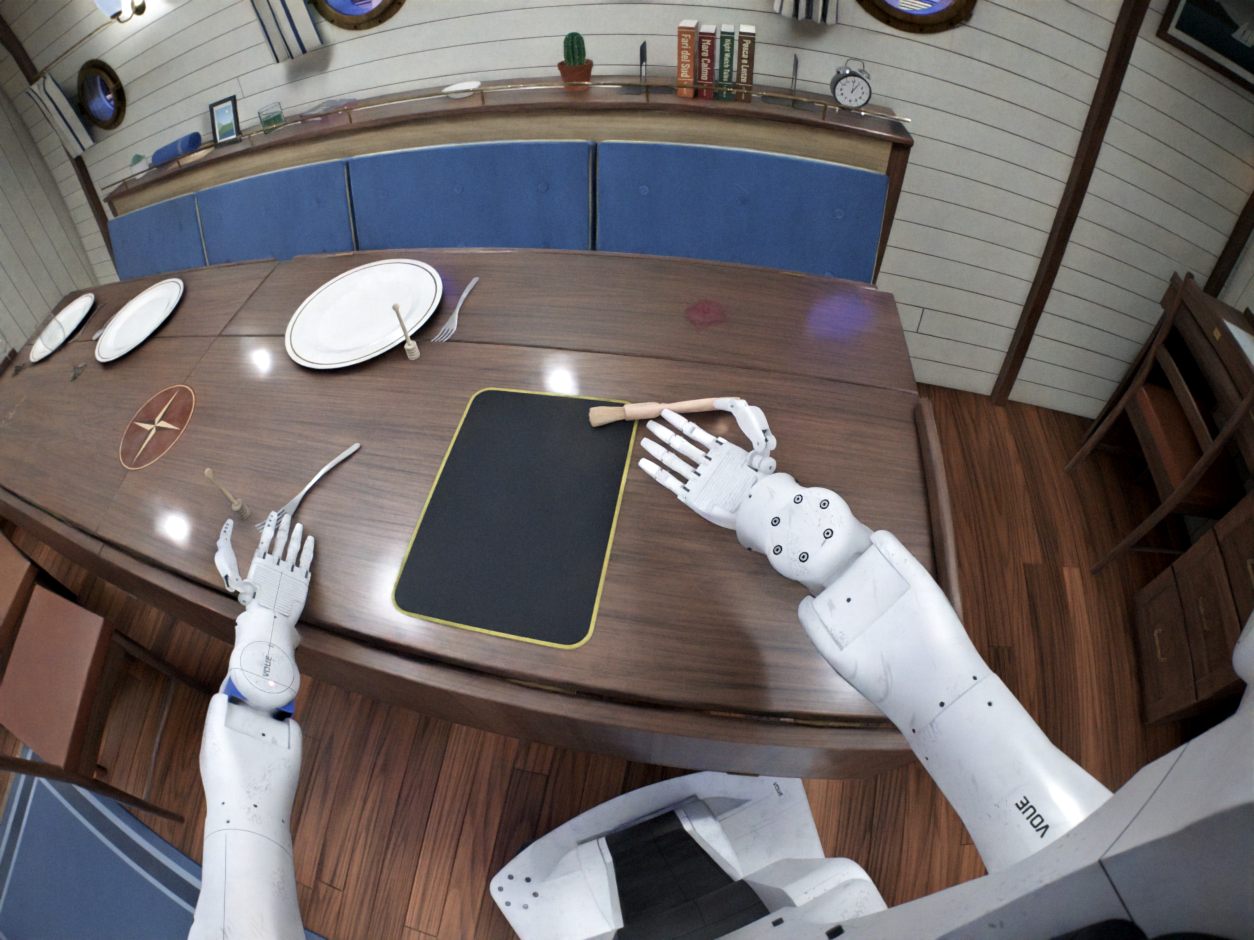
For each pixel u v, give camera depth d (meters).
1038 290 1.460
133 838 0.924
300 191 1.349
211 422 0.840
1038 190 1.257
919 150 1.300
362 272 1.044
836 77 1.084
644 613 0.637
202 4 1.030
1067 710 1.143
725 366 0.868
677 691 0.582
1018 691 1.203
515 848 1.068
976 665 0.325
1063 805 0.226
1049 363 1.667
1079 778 0.237
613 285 0.992
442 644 0.617
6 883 0.687
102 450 0.818
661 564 0.672
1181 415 1.148
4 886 0.678
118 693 1.197
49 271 1.739
